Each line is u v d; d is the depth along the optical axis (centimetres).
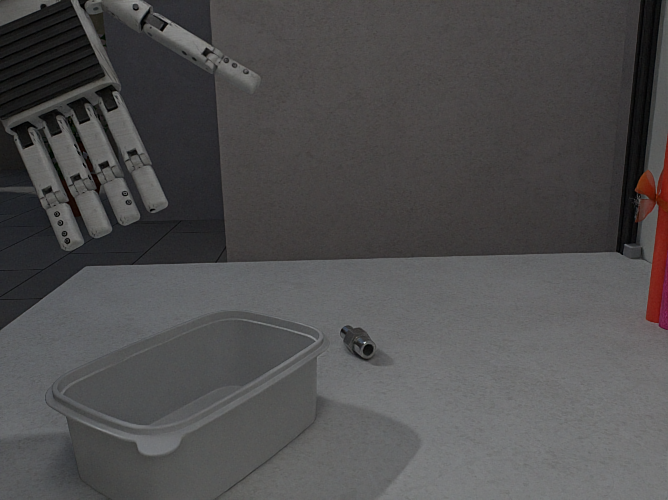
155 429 33.9
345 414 48.2
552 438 44.2
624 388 51.3
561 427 45.6
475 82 120.6
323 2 116.6
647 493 38.1
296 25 117.6
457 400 49.9
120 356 44.4
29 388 53.7
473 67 119.8
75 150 40.5
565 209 127.2
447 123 122.5
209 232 445.6
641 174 88.3
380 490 38.9
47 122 40.7
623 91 119.9
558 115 122.3
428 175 125.1
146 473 35.5
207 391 51.7
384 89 120.7
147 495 36.1
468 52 119.1
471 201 126.6
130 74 462.5
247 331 51.6
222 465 38.4
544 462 41.4
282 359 50.0
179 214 490.1
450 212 127.1
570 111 122.2
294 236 128.1
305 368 44.7
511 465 41.2
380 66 119.6
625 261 88.0
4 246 417.7
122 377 44.4
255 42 118.3
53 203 40.2
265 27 117.6
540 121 122.6
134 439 33.7
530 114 122.2
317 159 124.1
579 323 65.5
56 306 74.6
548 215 127.5
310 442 44.4
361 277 83.3
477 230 128.2
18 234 453.5
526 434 44.8
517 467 41.0
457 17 117.5
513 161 124.6
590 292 75.2
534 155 124.3
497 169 125.0
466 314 68.8
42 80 39.8
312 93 120.8
